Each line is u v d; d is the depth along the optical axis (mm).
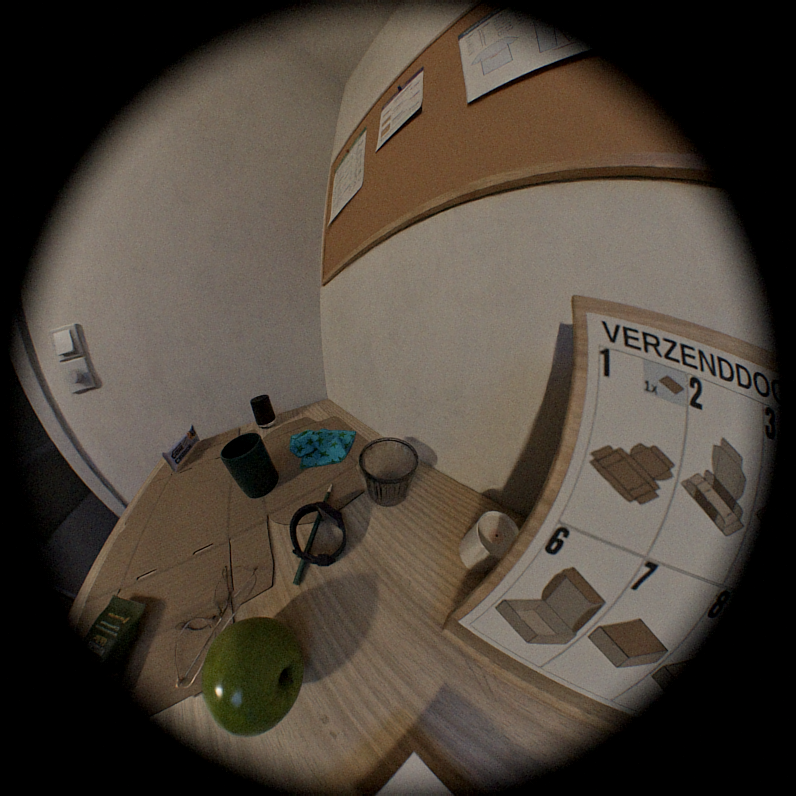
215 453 230
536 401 137
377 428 405
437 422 258
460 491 228
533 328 120
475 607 56
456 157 71
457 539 151
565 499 51
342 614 71
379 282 265
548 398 125
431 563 126
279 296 376
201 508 111
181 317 162
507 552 64
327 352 535
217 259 182
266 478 187
